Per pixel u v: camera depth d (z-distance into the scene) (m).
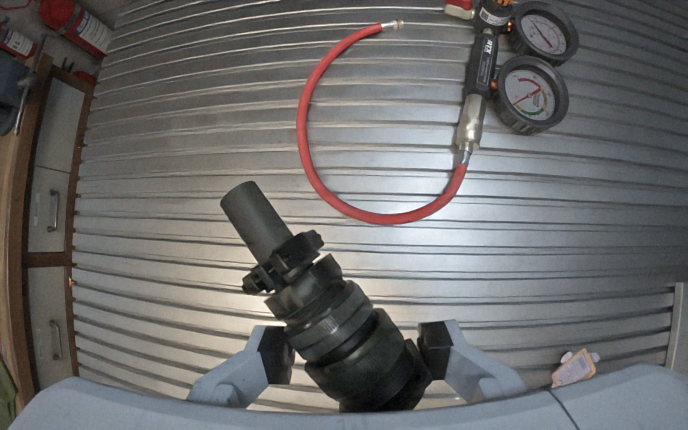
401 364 0.094
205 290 0.371
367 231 0.355
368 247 0.366
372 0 0.380
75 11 0.840
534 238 0.333
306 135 0.362
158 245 0.383
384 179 0.358
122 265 0.389
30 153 0.525
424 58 0.365
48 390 0.058
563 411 0.055
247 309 0.363
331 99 0.374
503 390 0.073
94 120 0.418
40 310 0.546
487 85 0.319
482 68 0.321
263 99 0.383
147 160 0.396
